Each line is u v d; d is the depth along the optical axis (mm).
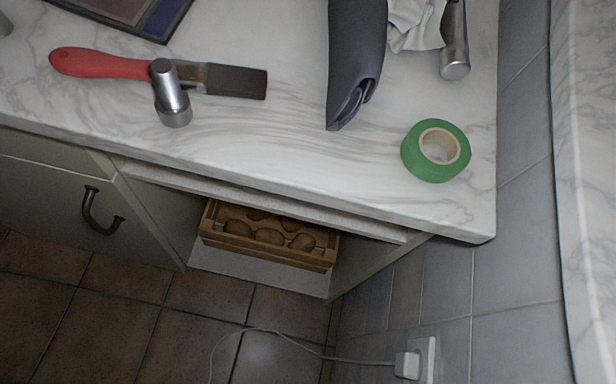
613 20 334
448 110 398
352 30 326
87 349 1048
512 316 378
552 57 339
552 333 324
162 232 782
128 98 355
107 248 971
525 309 362
